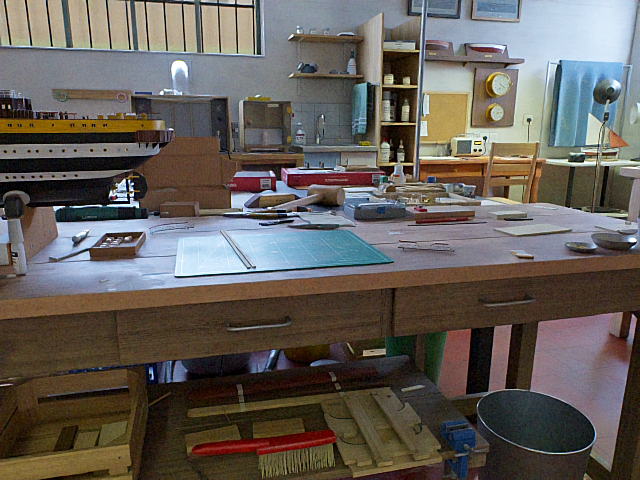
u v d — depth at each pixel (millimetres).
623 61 4308
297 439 972
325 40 3569
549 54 4119
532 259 863
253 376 1335
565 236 1042
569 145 4139
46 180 825
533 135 4261
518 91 4129
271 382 1284
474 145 4006
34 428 1089
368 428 1059
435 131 4007
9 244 812
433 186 1863
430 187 1879
